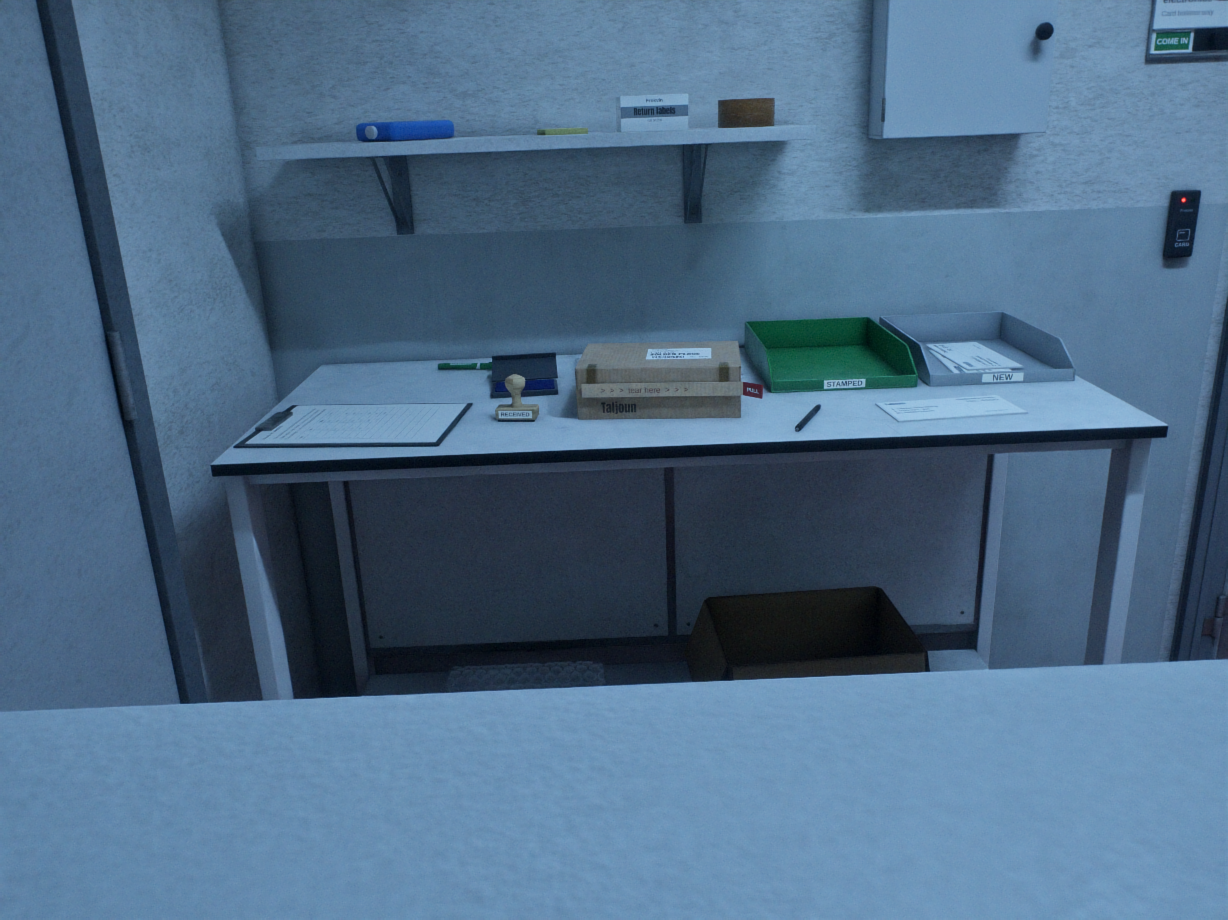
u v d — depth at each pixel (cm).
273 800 11.7
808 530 209.9
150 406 142.2
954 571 213.6
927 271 200.5
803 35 185.9
